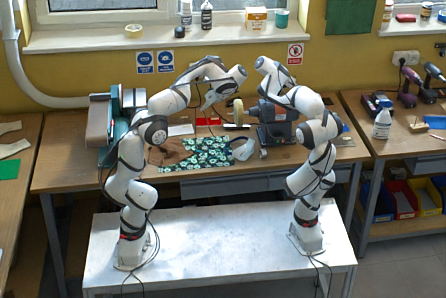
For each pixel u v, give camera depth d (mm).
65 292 3048
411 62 3485
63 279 2993
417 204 3475
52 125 3041
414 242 3584
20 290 2891
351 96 3464
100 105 2825
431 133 3166
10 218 2440
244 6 6727
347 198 3165
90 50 3003
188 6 3123
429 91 3431
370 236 3353
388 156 2986
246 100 3361
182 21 3174
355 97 3457
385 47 3447
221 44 3191
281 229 2712
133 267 2458
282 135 2950
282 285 3240
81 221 3328
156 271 2456
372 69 3515
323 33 3298
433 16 3591
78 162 2787
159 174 2741
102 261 2488
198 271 2469
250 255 2562
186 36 3156
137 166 2318
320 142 2307
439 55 3548
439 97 3491
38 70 3034
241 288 3207
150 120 2281
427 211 3490
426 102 3419
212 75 2468
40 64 3018
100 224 2677
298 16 3392
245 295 3167
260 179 2917
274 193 3530
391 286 3275
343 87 3541
